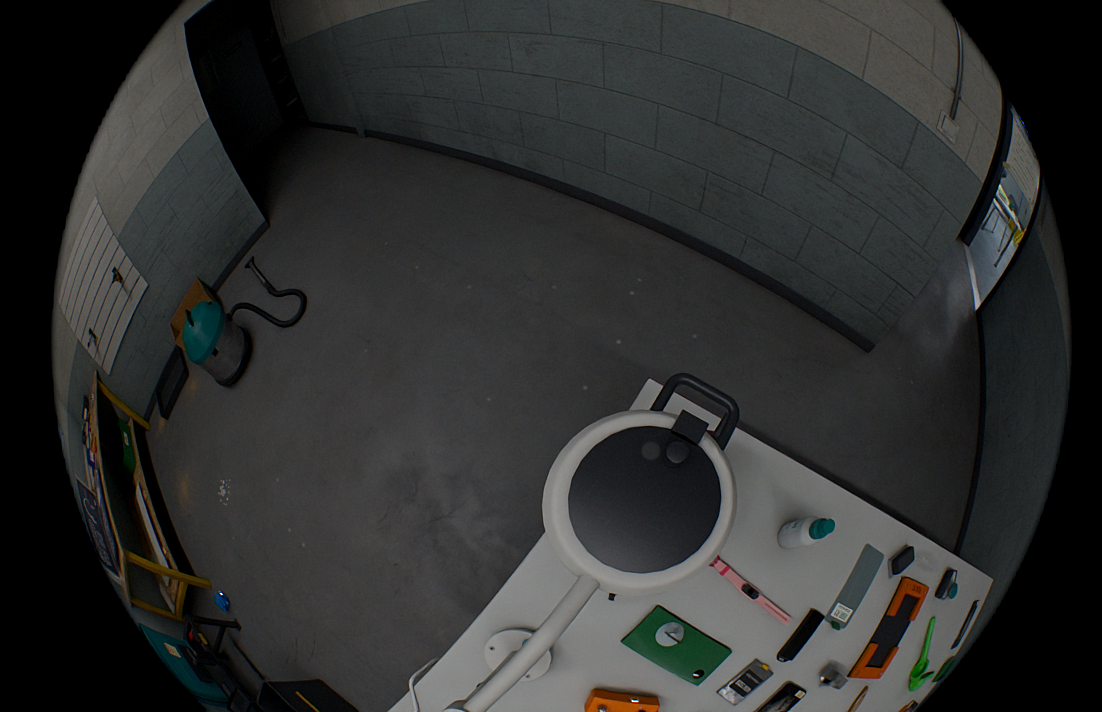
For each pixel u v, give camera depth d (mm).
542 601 469
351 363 1617
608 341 1587
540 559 500
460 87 1721
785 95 921
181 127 1035
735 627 417
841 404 1370
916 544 400
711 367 1504
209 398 1574
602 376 1520
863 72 632
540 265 1785
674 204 1645
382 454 1417
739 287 1670
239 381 1614
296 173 2511
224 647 807
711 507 262
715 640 412
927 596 322
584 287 1714
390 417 1489
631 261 1766
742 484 526
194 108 1051
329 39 1692
